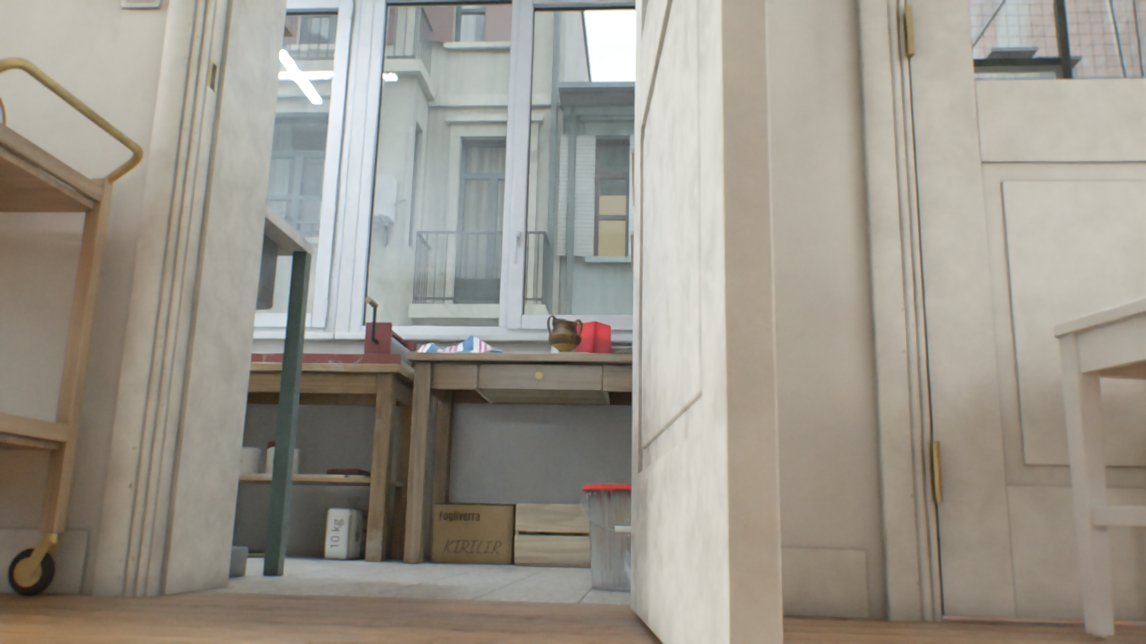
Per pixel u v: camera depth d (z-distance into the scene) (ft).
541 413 12.628
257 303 7.799
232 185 6.262
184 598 5.242
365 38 14.286
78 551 5.348
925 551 4.983
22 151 4.877
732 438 2.238
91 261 5.514
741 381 2.269
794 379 5.292
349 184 13.769
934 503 5.088
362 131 13.944
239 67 6.357
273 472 7.785
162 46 6.063
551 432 12.561
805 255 5.447
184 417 5.646
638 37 5.477
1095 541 4.273
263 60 6.757
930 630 4.431
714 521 2.365
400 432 12.392
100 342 5.641
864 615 4.968
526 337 12.742
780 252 5.462
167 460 5.506
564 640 3.700
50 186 5.211
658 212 4.112
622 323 12.934
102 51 6.087
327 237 13.531
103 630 3.660
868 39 5.642
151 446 5.438
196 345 5.772
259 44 6.685
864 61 5.613
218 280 6.065
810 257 5.442
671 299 3.527
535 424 12.600
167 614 4.336
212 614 4.385
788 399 5.269
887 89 5.565
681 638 2.937
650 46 4.650
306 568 9.044
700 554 2.591
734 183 2.382
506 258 13.340
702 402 2.619
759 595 2.159
